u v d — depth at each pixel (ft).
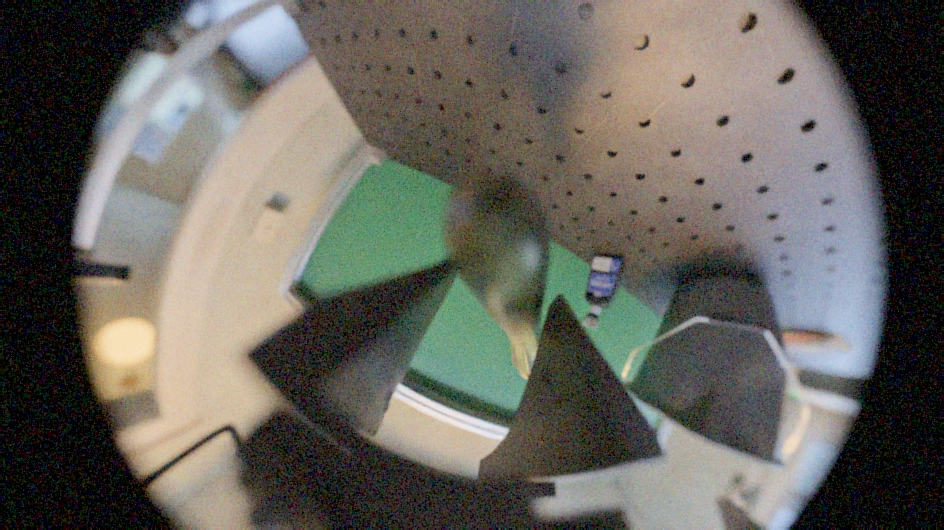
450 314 1.237
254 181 0.752
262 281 1.175
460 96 0.563
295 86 0.632
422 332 0.212
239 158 0.544
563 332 0.216
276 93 0.552
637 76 0.216
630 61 0.195
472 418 0.984
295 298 0.996
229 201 0.594
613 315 1.348
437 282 0.175
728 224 0.303
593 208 0.829
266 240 1.038
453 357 1.181
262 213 0.924
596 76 0.282
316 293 1.142
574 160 0.618
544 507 2.155
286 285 0.996
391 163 1.411
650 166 0.414
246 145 0.551
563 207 0.952
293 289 1.070
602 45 0.198
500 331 1.246
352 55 0.415
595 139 0.474
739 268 0.349
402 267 1.262
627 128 0.363
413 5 0.215
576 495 2.570
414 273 0.169
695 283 0.605
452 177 1.278
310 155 1.215
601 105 0.352
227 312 0.759
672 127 0.260
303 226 1.562
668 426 1.021
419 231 1.322
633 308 1.382
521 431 0.173
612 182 0.592
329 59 0.430
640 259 0.894
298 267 1.075
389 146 1.196
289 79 0.592
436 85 0.537
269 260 1.216
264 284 1.210
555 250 1.397
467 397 1.127
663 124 0.273
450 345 1.195
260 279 1.143
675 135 0.270
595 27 0.167
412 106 0.701
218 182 0.456
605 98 0.328
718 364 0.298
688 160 0.293
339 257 1.220
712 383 0.280
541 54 0.296
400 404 3.409
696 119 0.192
